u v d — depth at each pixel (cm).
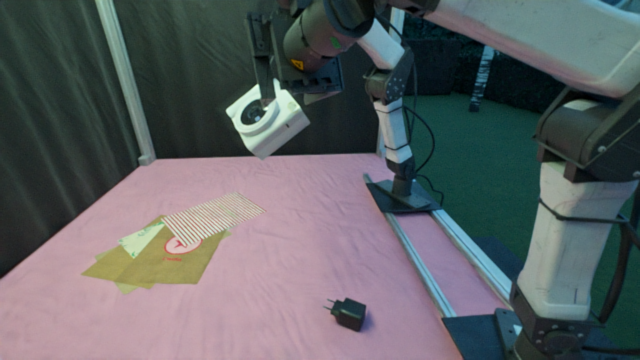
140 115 117.0
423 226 82.7
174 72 114.9
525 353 41.5
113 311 56.0
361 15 24.9
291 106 49.6
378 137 133.9
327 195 99.4
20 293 60.1
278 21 33.1
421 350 49.1
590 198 28.2
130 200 95.6
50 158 78.6
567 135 28.0
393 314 55.6
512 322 50.2
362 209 91.0
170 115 122.0
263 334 51.7
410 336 51.5
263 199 96.6
